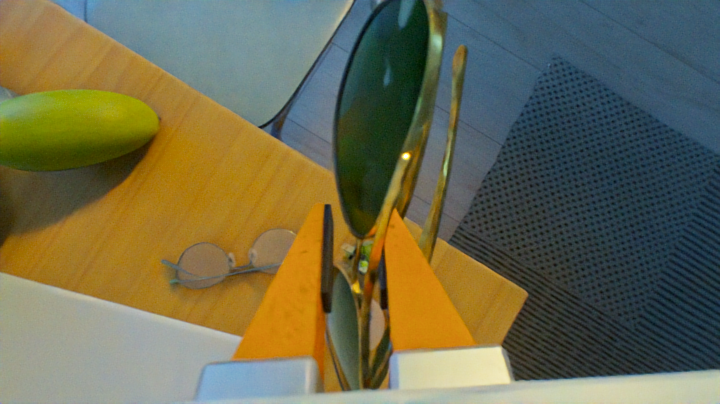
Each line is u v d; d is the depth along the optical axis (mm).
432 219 150
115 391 387
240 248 405
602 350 1151
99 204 403
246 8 727
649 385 60
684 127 1231
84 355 389
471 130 1201
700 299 1177
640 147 1212
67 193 403
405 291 103
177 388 390
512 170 1189
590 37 1245
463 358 86
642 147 1213
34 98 339
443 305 99
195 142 413
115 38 723
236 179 411
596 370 1145
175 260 401
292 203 412
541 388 61
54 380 386
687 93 1241
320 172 416
